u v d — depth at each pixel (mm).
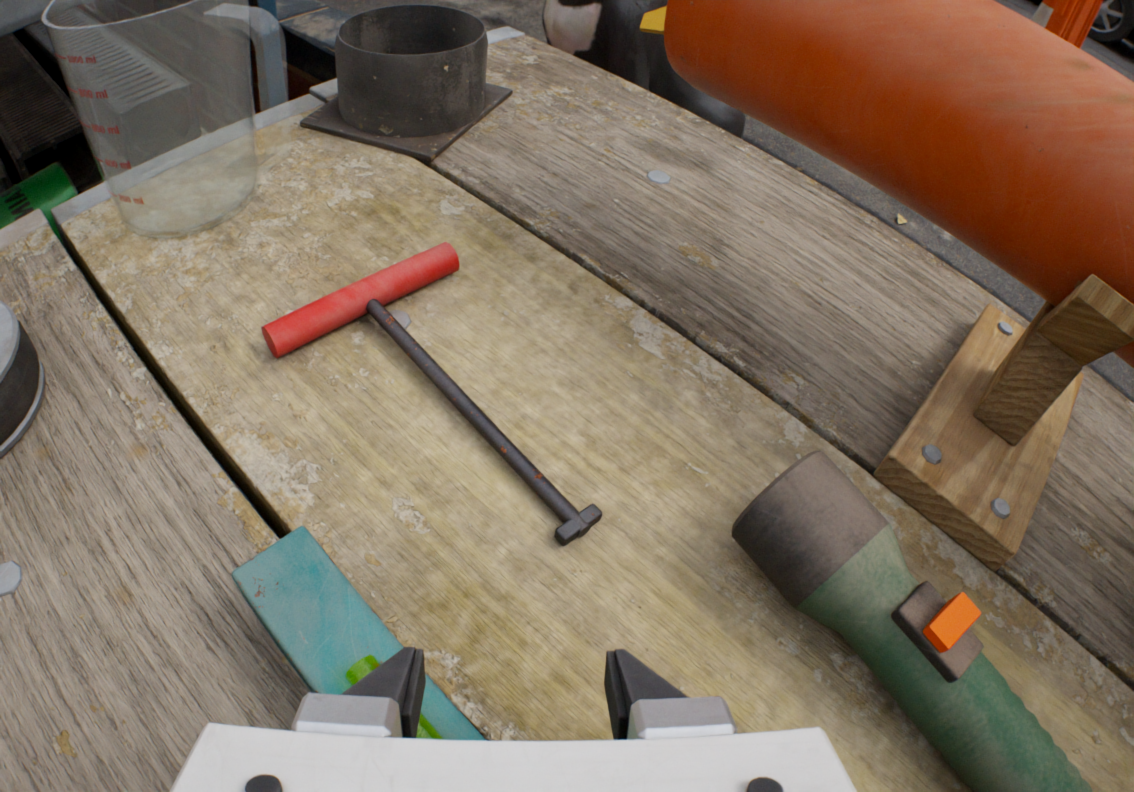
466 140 477
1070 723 263
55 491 275
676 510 311
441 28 492
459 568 282
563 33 1291
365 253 391
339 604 225
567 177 460
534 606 276
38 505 270
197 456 297
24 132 805
